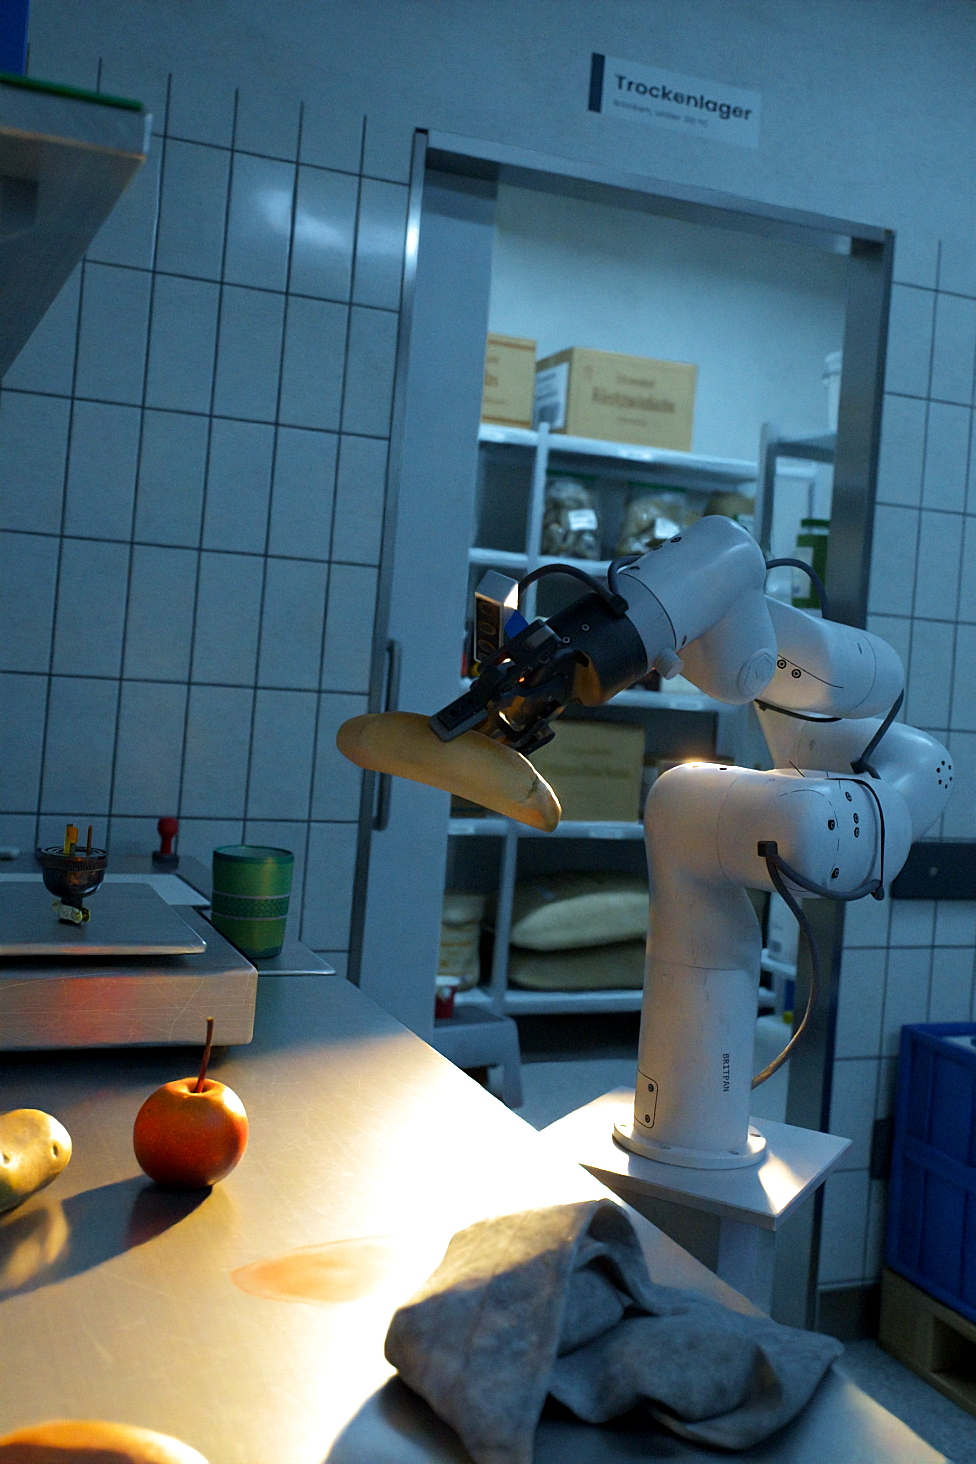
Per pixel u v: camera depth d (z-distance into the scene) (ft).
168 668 7.397
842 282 17.529
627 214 16.442
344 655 7.741
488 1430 2.132
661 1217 3.898
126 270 7.289
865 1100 9.032
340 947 7.758
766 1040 10.395
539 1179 3.281
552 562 14.301
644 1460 2.172
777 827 3.754
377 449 7.791
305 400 7.640
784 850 3.737
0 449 7.080
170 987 3.903
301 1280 2.681
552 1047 15.046
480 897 14.396
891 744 4.632
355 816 7.778
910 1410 8.201
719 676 3.789
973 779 9.303
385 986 8.246
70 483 7.204
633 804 14.776
